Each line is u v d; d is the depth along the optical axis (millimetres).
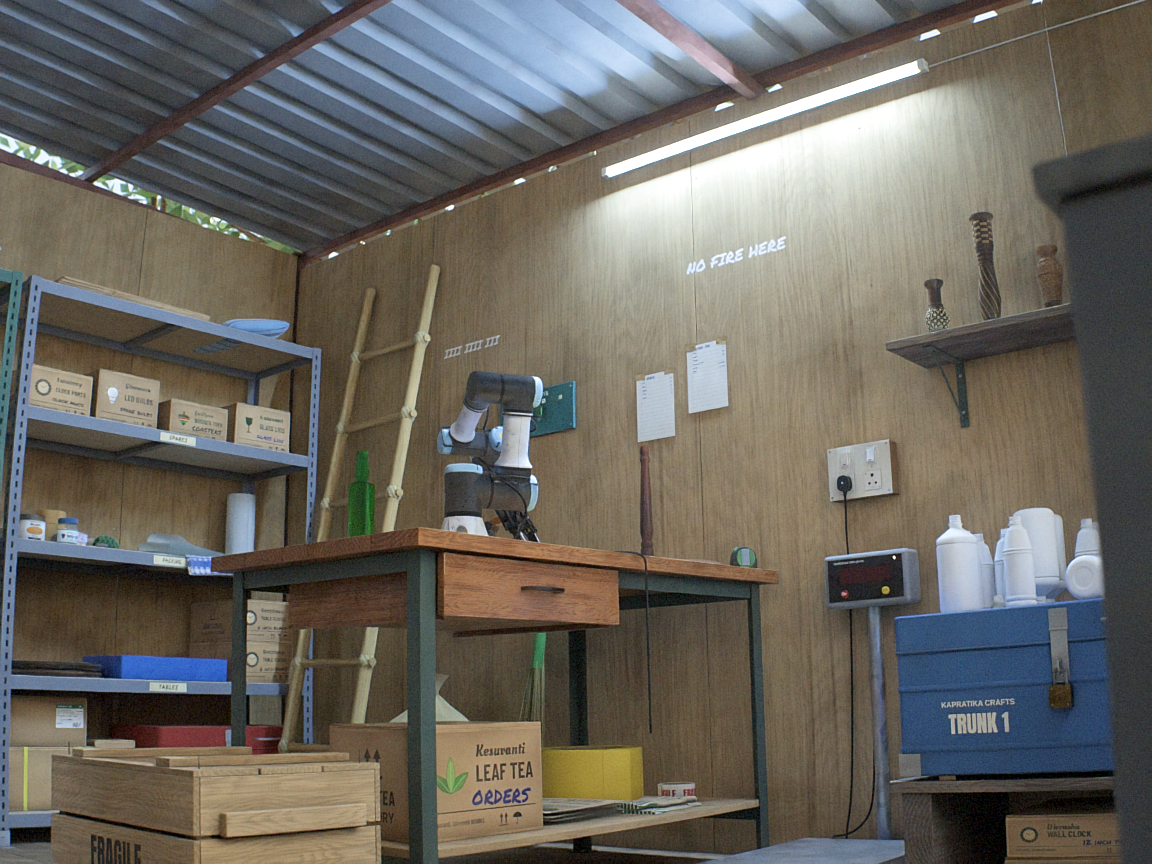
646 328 3813
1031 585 2495
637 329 3834
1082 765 2282
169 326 4062
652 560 2835
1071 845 2311
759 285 3581
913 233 3301
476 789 2417
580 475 3870
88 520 4043
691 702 3466
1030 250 3083
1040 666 2373
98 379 3809
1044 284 2904
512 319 4184
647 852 3401
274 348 4322
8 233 3934
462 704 4013
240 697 2588
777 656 3324
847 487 3207
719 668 3430
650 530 3406
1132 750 541
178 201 4560
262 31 3454
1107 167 588
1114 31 3034
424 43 3557
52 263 4069
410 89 3863
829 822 3135
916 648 2541
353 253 4819
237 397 4673
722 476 3541
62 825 2076
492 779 2459
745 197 3670
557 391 3977
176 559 3838
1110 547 566
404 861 2198
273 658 4149
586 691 3558
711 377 3626
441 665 4105
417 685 2245
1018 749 2367
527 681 3714
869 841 2881
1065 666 2336
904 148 3363
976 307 3150
